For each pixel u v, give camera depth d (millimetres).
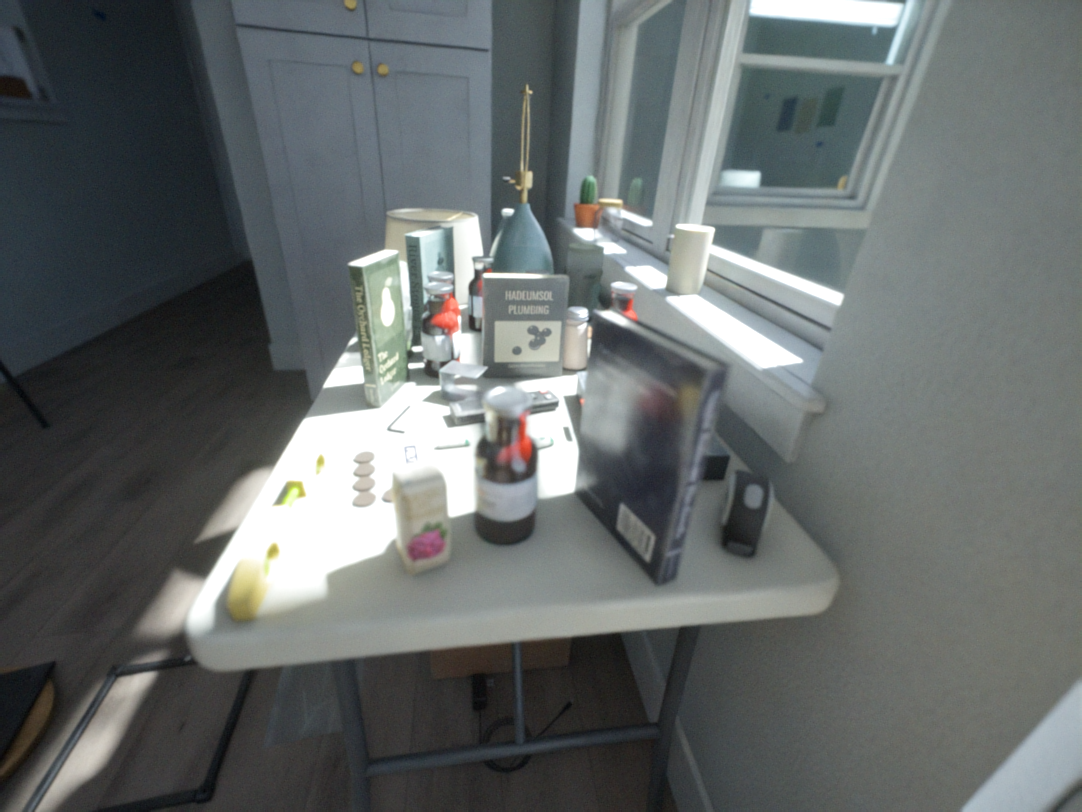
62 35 2676
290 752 963
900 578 442
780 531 517
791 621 592
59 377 2333
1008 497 354
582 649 1187
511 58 2053
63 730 985
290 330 2455
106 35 2998
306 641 388
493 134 2173
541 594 426
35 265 2453
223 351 2711
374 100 1565
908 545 433
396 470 409
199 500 1603
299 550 459
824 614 537
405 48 1508
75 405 2109
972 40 375
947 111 393
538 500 541
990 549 367
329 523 493
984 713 376
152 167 3372
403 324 754
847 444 498
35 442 1853
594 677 1126
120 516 1522
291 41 1464
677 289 889
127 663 1109
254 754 957
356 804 694
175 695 1050
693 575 455
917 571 426
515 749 697
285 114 1550
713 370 342
